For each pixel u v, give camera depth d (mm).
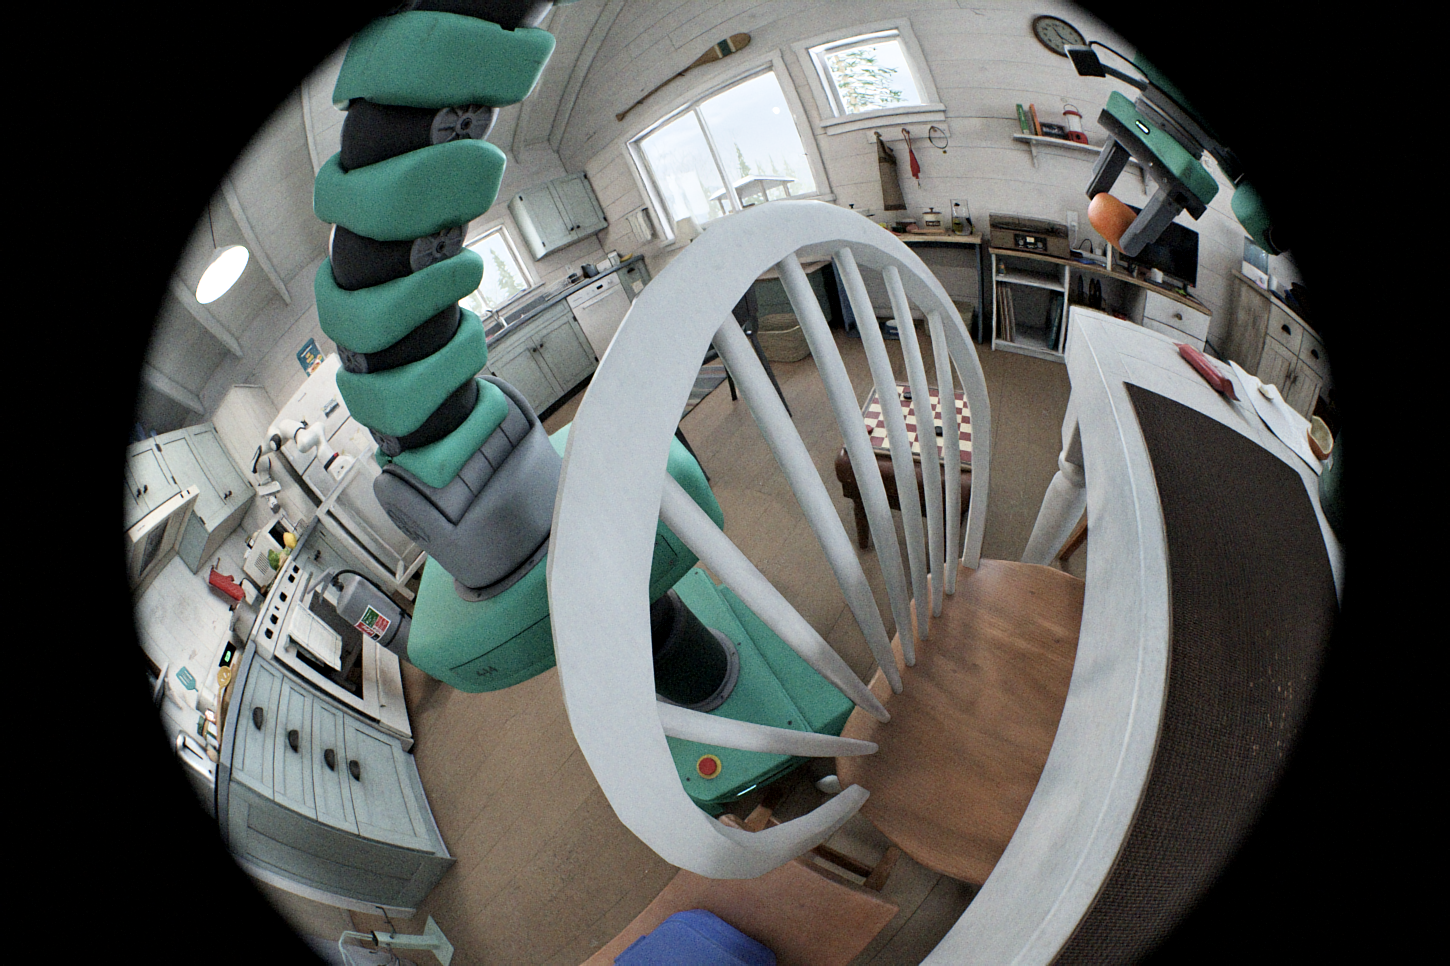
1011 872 70
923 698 342
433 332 151
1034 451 1020
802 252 141
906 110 906
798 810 599
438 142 54
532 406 2660
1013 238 999
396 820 475
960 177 1110
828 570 1018
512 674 273
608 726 83
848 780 307
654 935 173
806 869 240
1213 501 78
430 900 375
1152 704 59
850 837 519
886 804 273
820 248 150
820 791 617
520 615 243
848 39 628
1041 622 334
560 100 1495
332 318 90
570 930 403
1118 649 97
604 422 82
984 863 177
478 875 513
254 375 749
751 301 1177
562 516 79
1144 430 135
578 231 2552
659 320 89
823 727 617
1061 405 1109
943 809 245
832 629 891
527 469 256
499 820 677
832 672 198
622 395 84
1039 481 936
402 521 198
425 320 136
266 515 901
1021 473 985
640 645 89
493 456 249
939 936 260
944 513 704
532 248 2463
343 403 1302
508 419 262
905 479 249
